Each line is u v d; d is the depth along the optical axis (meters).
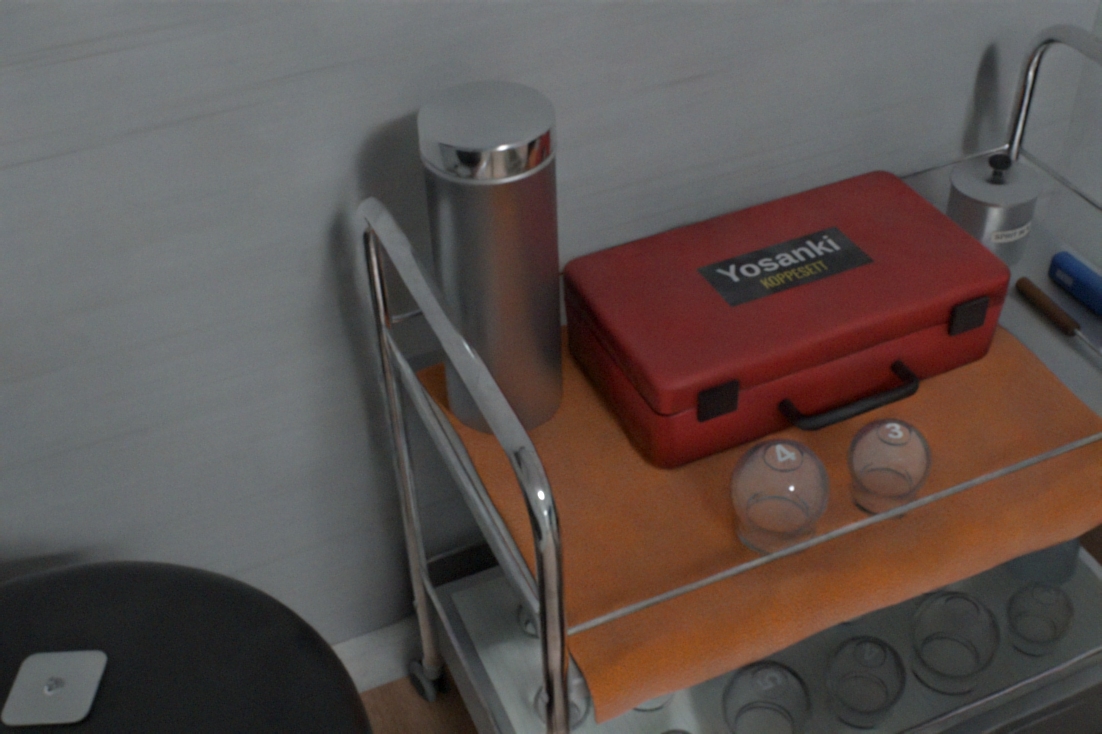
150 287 1.127
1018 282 1.236
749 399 1.046
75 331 1.122
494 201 0.951
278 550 1.373
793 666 1.302
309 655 0.776
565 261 1.299
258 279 1.166
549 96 1.177
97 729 0.732
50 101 0.997
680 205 1.317
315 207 1.146
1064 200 1.543
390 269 1.218
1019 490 1.036
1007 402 1.116
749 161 1.319
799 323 1.052
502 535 0.956
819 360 1.054
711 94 1.250
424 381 1.158
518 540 1.012
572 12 1.135
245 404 1.243
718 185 1.321
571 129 1.208
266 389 1.242
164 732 0.729
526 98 0.974
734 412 1.049
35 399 1.146
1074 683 1.280
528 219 0.972
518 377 1.063
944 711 1.257
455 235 0.979
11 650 0.778
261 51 1.042
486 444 1.095
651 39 1.185
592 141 1.225
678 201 1.312
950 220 1.157
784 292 1.083
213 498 1.295
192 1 0.996
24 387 1.134
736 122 1.282
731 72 1.244
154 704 0.744
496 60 1.133
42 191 1.036
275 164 1.106
